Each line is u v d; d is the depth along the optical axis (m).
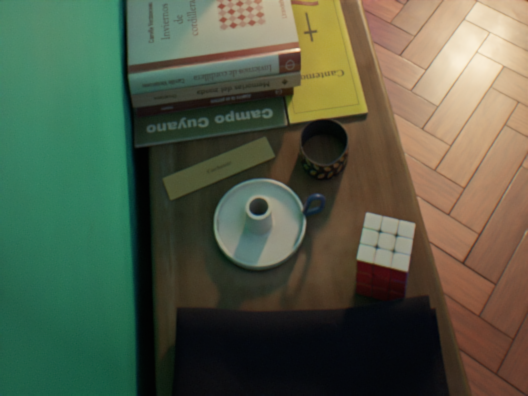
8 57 0.482
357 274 0.935
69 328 0.579
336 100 1.147
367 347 0.883
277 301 0.955
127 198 1.016
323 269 0.979
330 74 1.179
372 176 1.065
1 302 0.414
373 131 1.113
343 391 0.862
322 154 1.091
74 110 0.693
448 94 2.108
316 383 0.869
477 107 2.076
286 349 0.887
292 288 0.965
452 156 1.980
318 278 0.972
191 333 0.888
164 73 1.098
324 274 0.975
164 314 0.949
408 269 0.917
